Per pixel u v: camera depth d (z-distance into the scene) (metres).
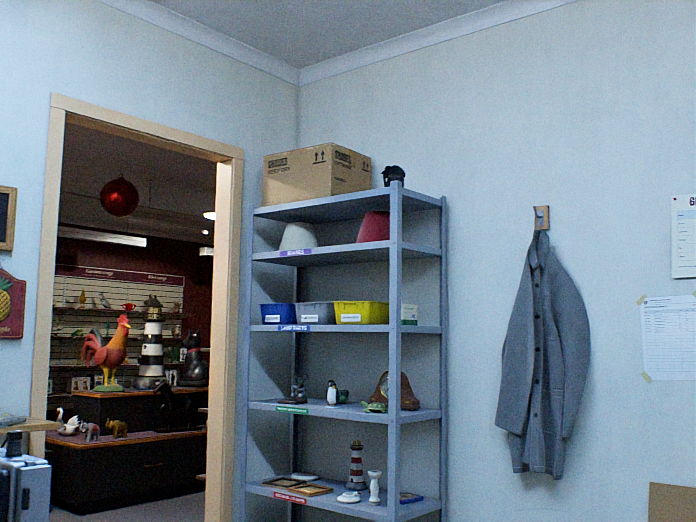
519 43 2.851
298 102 3.677
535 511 2.613
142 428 4.986
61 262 8.259
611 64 2.588
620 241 2.505
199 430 5.114
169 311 9.452
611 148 2.559
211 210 7.707
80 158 5.498
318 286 3.454
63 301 8.236
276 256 3.093
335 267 3.393
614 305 2.497
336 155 3.020
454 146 3.011
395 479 2.565
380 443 3.114
